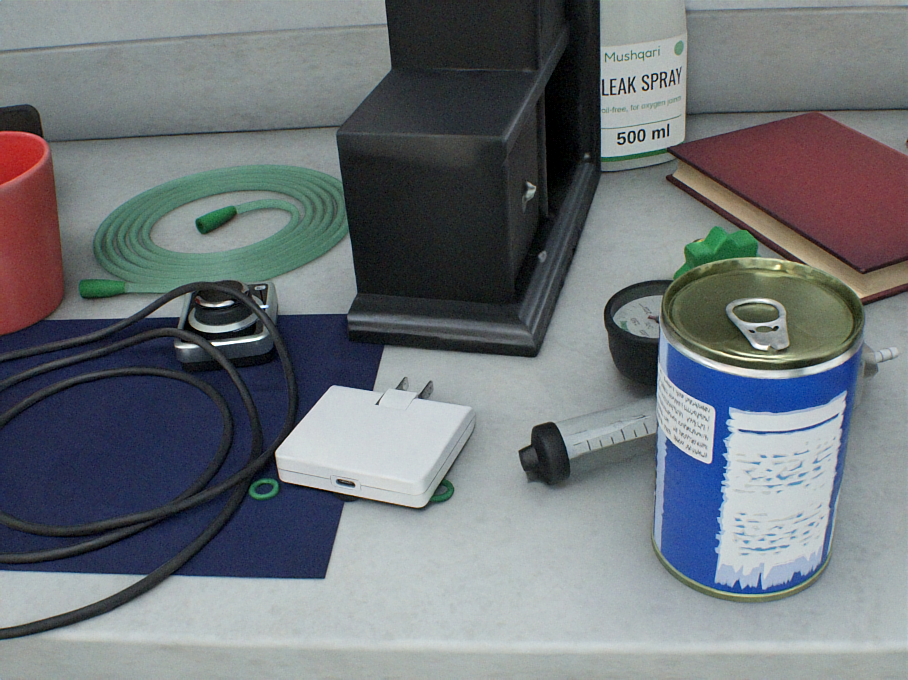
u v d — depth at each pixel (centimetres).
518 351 57.6
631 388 54.7
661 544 43.9
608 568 44.3
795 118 76.2
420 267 58.8
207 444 53.4
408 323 58.8
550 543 45.8
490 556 45.5
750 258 41.9
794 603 41.8
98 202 79.3
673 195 72.7
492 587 44.0
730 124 82.3
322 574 45.2
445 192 55.9
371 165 56.1
